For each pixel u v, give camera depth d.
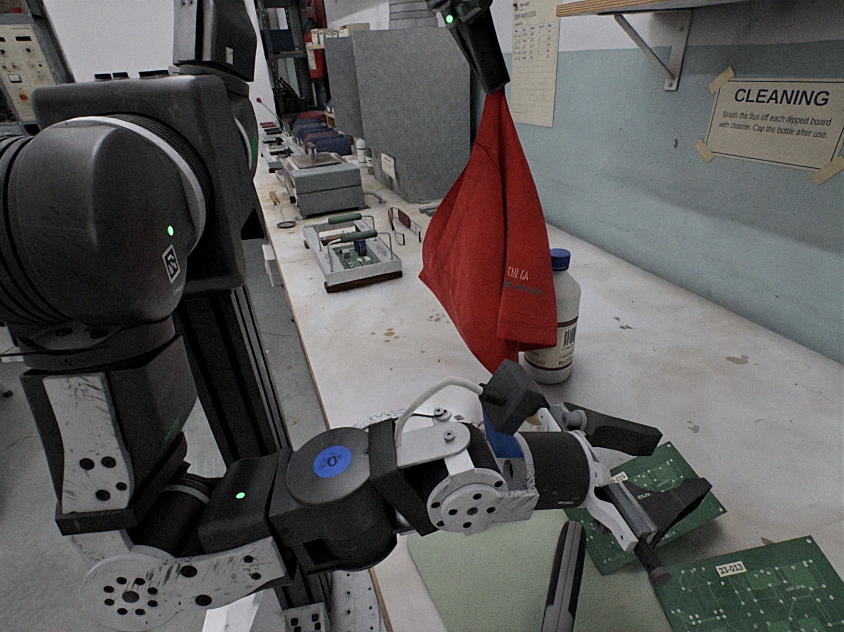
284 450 0.326
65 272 0.210
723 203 0.807
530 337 0.557
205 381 0.463
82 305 0.223
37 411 0.252
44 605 1.242
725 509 0.448
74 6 2.629
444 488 0.288
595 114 1.039
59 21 2.634
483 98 1.472
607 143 1.025
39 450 1.747
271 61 3.431
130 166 0.229
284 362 2.161
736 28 0.723
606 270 1.017
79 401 0.247
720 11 0.740
